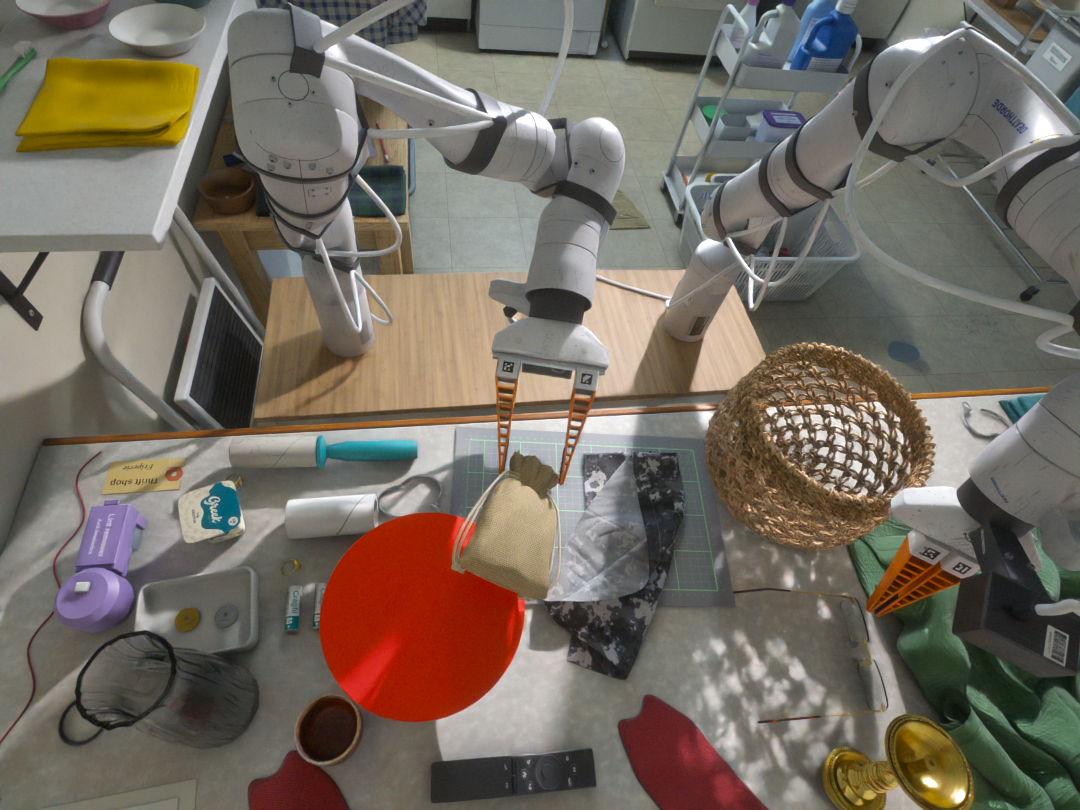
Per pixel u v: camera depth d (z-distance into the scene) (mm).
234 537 662
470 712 592
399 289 1147
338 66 398
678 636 659
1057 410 401
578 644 639
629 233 2421
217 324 1131
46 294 722
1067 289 2580
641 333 1157
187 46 654
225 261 1360
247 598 624
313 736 551
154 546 645
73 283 779
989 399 919
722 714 618
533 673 620
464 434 768
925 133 512
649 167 2702
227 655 594
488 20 2971
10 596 599
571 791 564
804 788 588
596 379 577
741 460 640
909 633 664
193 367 1030
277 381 998
